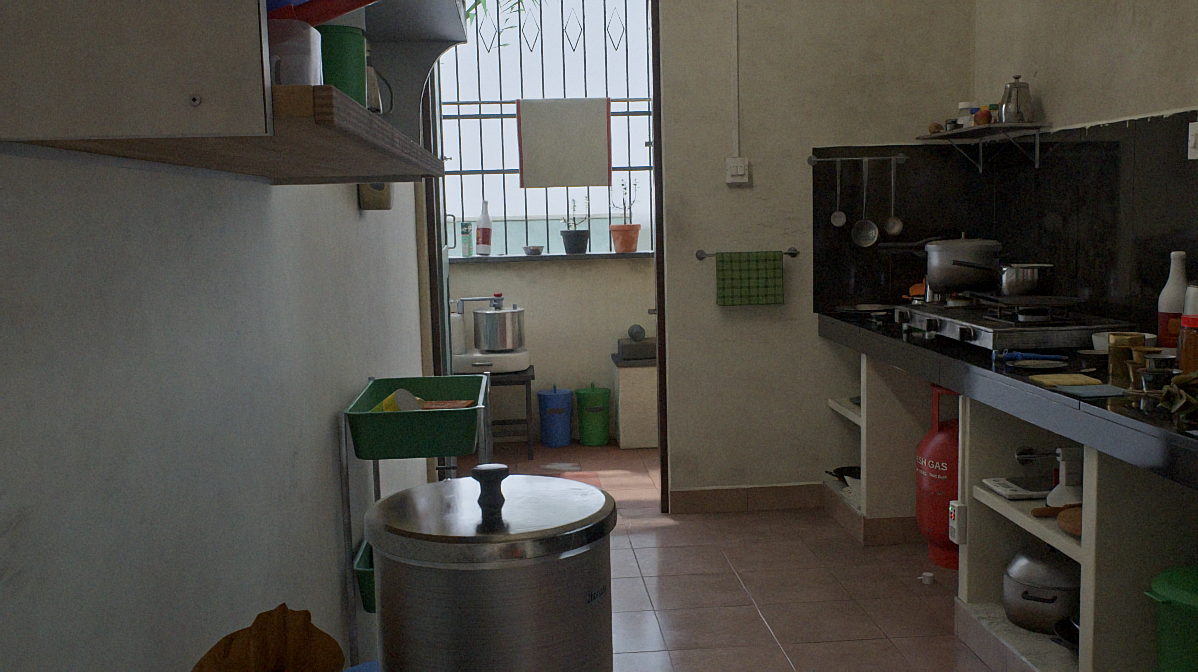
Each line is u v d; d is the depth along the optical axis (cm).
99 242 100.1
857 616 324.8
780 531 411.1
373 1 75.0
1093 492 232.8
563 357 580.8
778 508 440.2
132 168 108.1
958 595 307.9
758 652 300.5
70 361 92.8
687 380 432.3
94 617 96.1
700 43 418.2
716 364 432.5
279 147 95.9
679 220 425.1
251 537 151.7
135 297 109.0
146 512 110.1
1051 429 245.4
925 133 428.8
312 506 195.8
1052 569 278.7
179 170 122.3
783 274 430.6
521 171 527.1
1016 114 364.0
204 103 64.4
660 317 430.7
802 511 437.0
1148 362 240.9
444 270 450.5
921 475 366.8
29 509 84.2
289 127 74.7
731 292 423.4
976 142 422.5
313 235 205.8
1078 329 293.2
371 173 161.5
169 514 117.2
